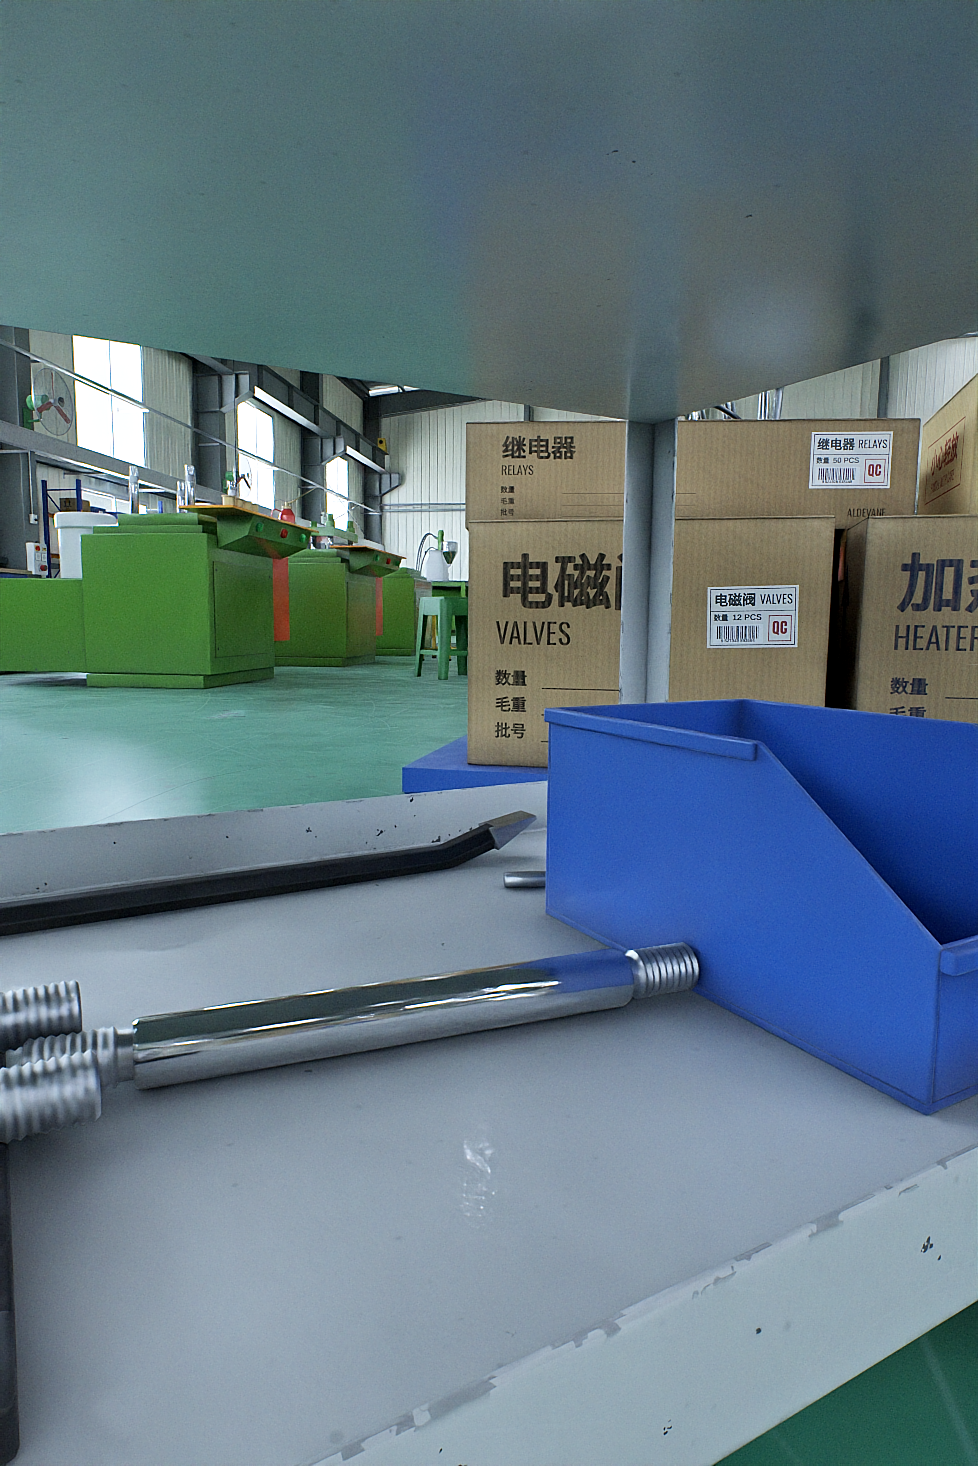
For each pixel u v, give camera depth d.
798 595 0.990
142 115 0.286
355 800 0.629
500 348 0.526
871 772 0.482
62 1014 0.313
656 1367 0.167
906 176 0.320
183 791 1.624
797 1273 0.185
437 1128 0.292
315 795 1.599
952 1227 0.213
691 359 0.545
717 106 0.278
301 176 0.324
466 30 0.243
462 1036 0.356
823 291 0.432
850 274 0.410
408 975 0.417
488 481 1.157
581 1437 0.159
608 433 1.138
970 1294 0.221
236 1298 0.218
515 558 1.050
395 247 0.385
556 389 0.618
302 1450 0.178
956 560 0.962
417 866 0.581
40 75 0.265
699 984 0.397
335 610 5.929
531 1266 0.230
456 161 0.313
